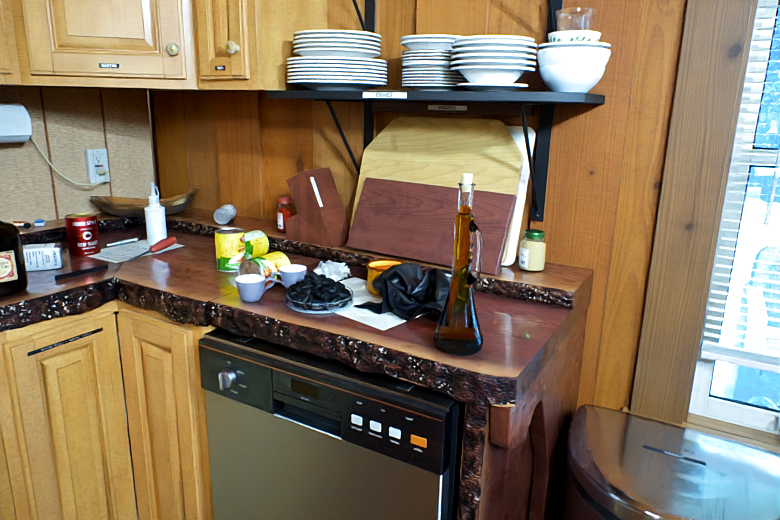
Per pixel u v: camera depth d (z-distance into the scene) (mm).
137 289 1368
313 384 1100
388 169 1584
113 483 1498
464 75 1271
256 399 1193
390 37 1600
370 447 1059
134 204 2023
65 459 1375
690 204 1290
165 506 1503
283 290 1343
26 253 1440
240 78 1470
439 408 982
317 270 1446
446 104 1502
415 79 1367
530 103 1233
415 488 1033
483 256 1377
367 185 1580
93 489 1449
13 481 1288
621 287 1424
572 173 1409
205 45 1499
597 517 1128
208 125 2029
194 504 1431
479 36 1188
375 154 1610
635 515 1053
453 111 1496
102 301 1400
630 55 1290
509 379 933
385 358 1040
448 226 1439
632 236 1385
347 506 1131
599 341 1462
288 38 1538
